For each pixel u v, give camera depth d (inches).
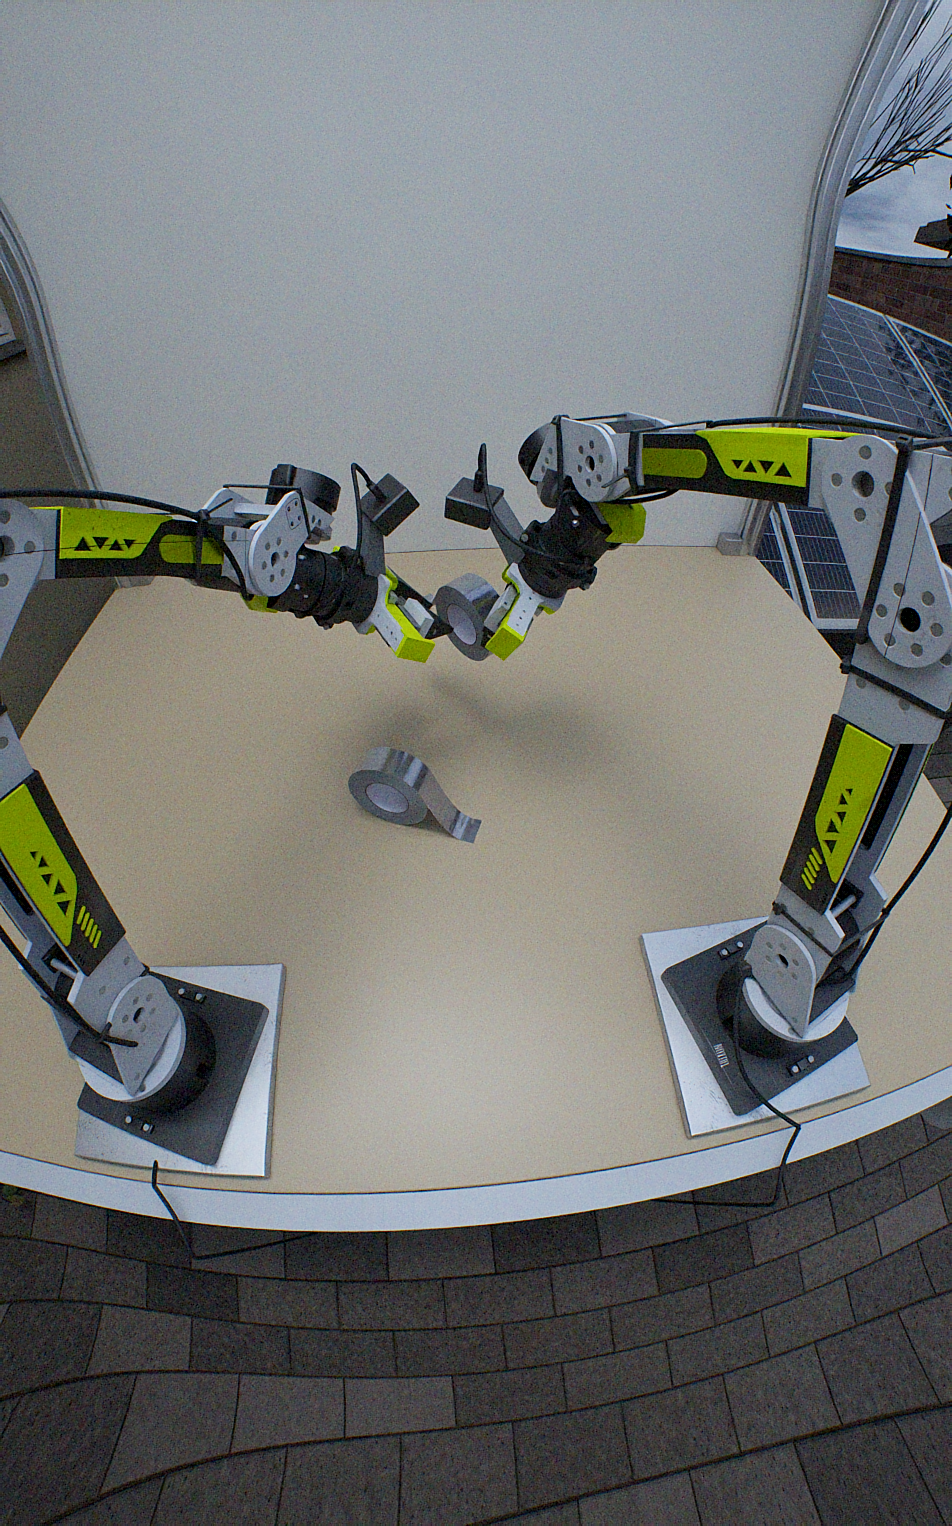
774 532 56.87
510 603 18.99
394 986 19.36
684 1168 15.28
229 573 13.49
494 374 31.65
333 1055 17.65
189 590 37.55
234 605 36.01
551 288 27.78
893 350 68.17
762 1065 16.37
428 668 31.38
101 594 71.63
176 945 20.05
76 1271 28.24
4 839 8.49
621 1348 27.66
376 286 26.85
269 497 16.64
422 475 36.38
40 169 18.14
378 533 18.11
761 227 23.93
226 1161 14.70
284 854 23.02
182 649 32.75
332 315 27.82
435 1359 27.42
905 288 98.88
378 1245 33.34
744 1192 35.27
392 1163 15.41
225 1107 15.37
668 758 26.94
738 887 22.11
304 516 15.72
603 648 32.86
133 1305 27.39
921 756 10.74
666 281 27.44
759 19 17.06
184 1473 22.36
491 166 21.66
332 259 25.24
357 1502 21.77
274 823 24.08
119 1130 14.87
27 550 7.78
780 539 56.72
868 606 8.76
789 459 9.03
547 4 16.29
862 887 13.40
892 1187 33.37
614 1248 33.22
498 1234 34.15
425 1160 15.51
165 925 20.59
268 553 14.57
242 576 13.68
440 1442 23.37
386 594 19.42
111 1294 27.62
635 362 31.49
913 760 10.97
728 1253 32.11
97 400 28.68
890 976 19.15
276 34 16.25
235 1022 17.25
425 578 38.12
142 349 26.99
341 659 31.92
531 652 32.48
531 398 33.01
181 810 24.45
